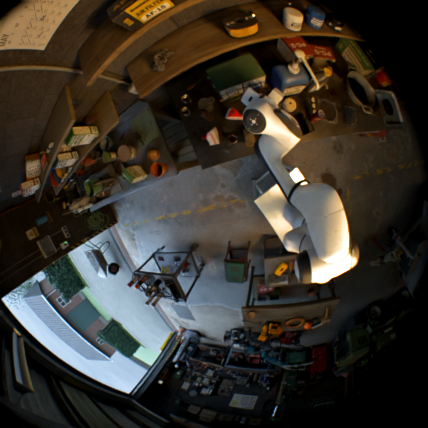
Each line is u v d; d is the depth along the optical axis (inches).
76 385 44.75
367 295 29.67
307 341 69.99
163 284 71.95
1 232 47.76
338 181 37.26
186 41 12.27
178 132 59.42
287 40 7.98
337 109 12.59
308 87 13.45
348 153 29.36
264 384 57.78
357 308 35.51
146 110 37.69
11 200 46.72
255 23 5.20
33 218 67.35
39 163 31.53
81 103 23.62
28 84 9.75
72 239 88.30
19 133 18.77
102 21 6.08
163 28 10.73
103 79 19.89
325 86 11.50
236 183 65.20
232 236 76.81
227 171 65.10
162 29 10.95
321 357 45.33
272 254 63.25
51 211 78.53
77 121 30.35
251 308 50.67
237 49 16.77
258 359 96.74
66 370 49.44
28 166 28.47
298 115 19.52
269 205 33.48
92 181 48.53
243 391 69.84
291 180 12.90
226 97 24.23
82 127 25.64
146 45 14.31
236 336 91.37
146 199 96.49
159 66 15.89
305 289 53.95
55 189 57.48
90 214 99.06
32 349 38.19
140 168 45.93
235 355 110.68
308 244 15.92
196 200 79.33
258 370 77.31
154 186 89.21
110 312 323.99
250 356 101.37
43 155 27.29
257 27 6.09
